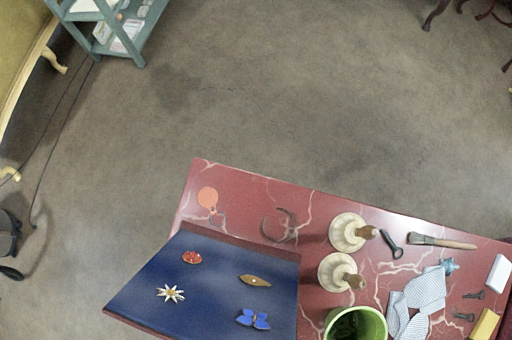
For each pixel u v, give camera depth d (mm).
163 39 1600
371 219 587
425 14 1617
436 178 1400
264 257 546
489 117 1462
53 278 1343
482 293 540
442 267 539
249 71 1536
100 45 1467
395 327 530
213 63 1553
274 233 588
